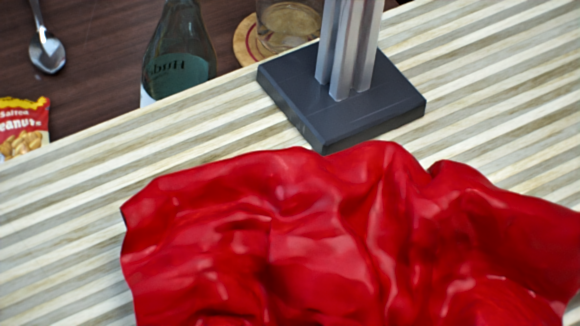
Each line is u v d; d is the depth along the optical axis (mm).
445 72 790
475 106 776
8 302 675
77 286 683
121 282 687
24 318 670
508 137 764
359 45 740
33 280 684
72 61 1339
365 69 748
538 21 821
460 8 823
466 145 758
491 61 798
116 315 675
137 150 738
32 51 1335
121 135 744
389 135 758
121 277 689
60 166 728
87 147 737
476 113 773
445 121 768
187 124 752
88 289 683
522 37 812
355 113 750
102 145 738
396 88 763
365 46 737
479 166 750
